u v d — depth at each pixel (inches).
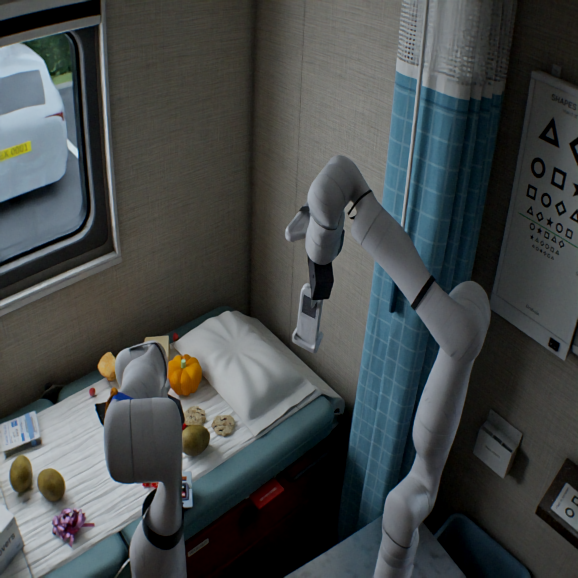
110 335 72.32
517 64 47.29
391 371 56.18
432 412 39.83
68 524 50.34
